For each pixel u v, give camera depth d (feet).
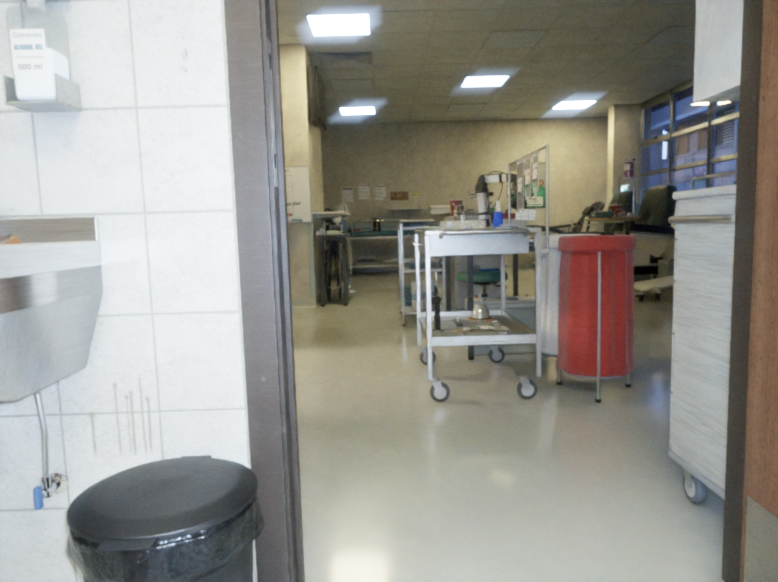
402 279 16.828
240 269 3.827
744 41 4.178
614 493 6.187
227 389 3.936
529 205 37.327
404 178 37.054
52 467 3.983
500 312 12.106
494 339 9.378
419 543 5.323
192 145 3.753
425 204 37.251
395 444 7.761
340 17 18.053
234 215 3.811
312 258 21.431
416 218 37.345
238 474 3.447
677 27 19.924
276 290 3.884
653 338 14.178
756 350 3.811
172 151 3.757
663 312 18.080
